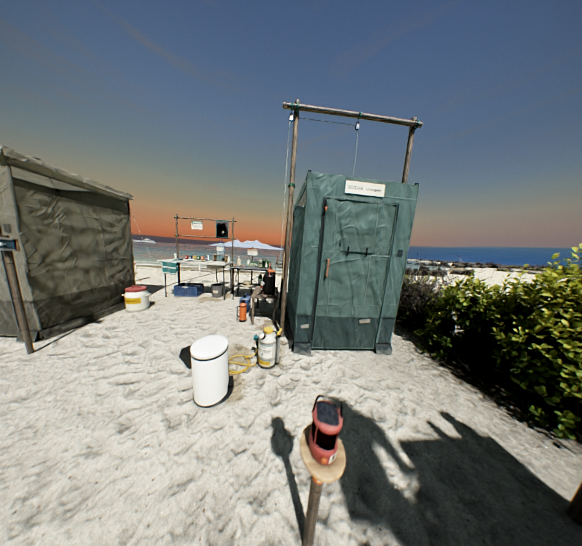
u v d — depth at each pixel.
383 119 1.621
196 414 0.998
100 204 2.471
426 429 0.986
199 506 0.630
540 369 1.054
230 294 3.659
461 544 0.572
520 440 0.938
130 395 1.082
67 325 1.761
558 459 0.846
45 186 2.228
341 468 0.433
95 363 1.334
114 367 1.311
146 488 0.666
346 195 1.502
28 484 0.642
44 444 0.776
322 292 1.651
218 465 0.763
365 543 0.568
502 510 0.658
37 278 1.514
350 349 1.828
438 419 1.053
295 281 1.812
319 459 0.438
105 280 2.160
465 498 0.691
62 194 2.399
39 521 0.557
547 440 0.942
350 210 1.518
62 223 1.672
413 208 1.548
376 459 0.824
